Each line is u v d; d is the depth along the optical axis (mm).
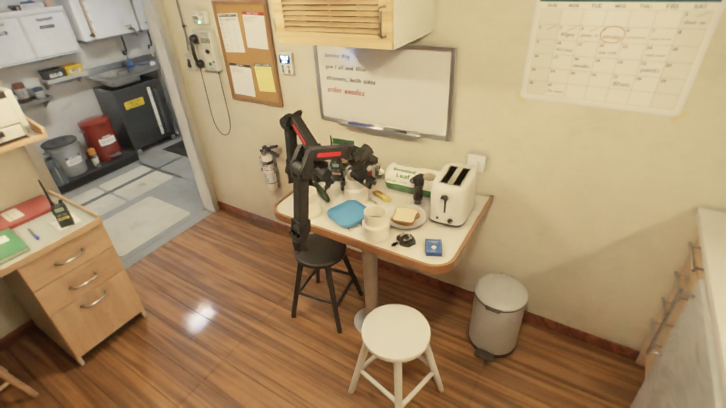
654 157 1506
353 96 2115
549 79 1574
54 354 2228
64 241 1897
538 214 1875
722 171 1415
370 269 2028
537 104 1645
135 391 2000
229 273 2714
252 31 2278
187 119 2941
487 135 1827
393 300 2409
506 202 1936
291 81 2317
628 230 1685
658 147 1484
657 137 1471
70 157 3861
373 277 2060
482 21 1608
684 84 1356
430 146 2020
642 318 1839
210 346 2207
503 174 1875
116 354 2200
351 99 2131
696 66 1318
